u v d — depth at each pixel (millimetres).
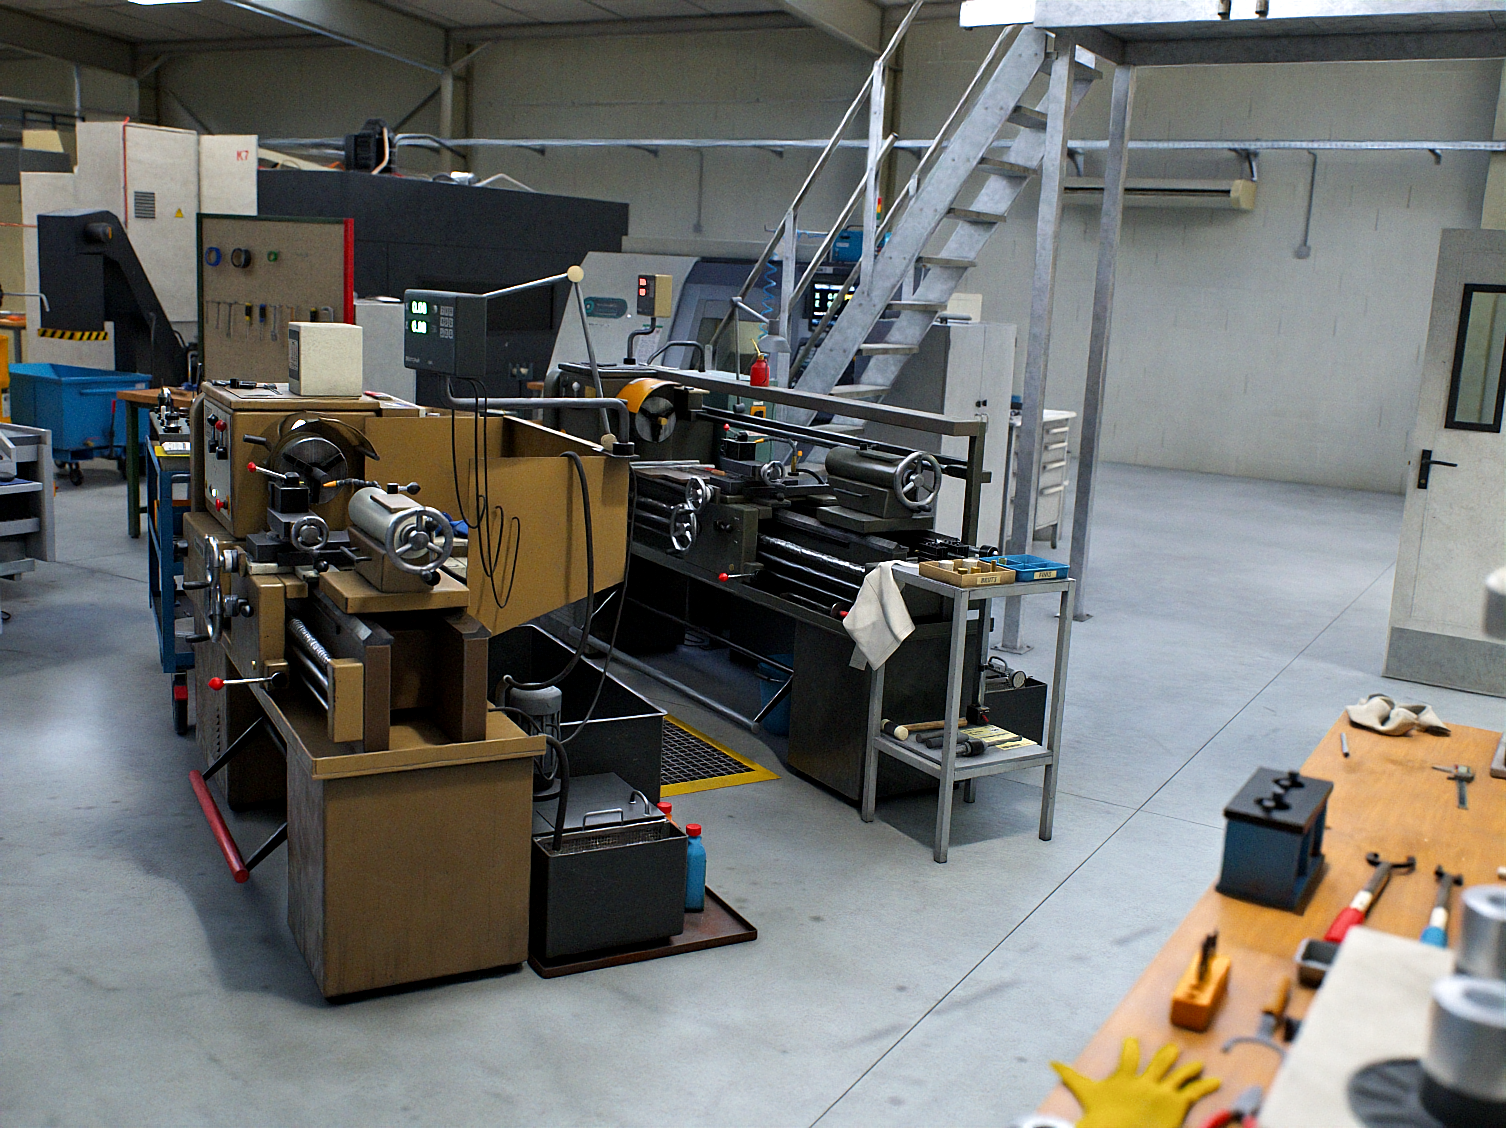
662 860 3772
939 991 3687
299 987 3537
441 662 3611
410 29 17909
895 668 4875
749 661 6706
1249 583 9160
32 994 3438
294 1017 3398
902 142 15350
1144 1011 1749
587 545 3791
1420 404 6789
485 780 3512
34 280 12025
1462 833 2399
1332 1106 1320
